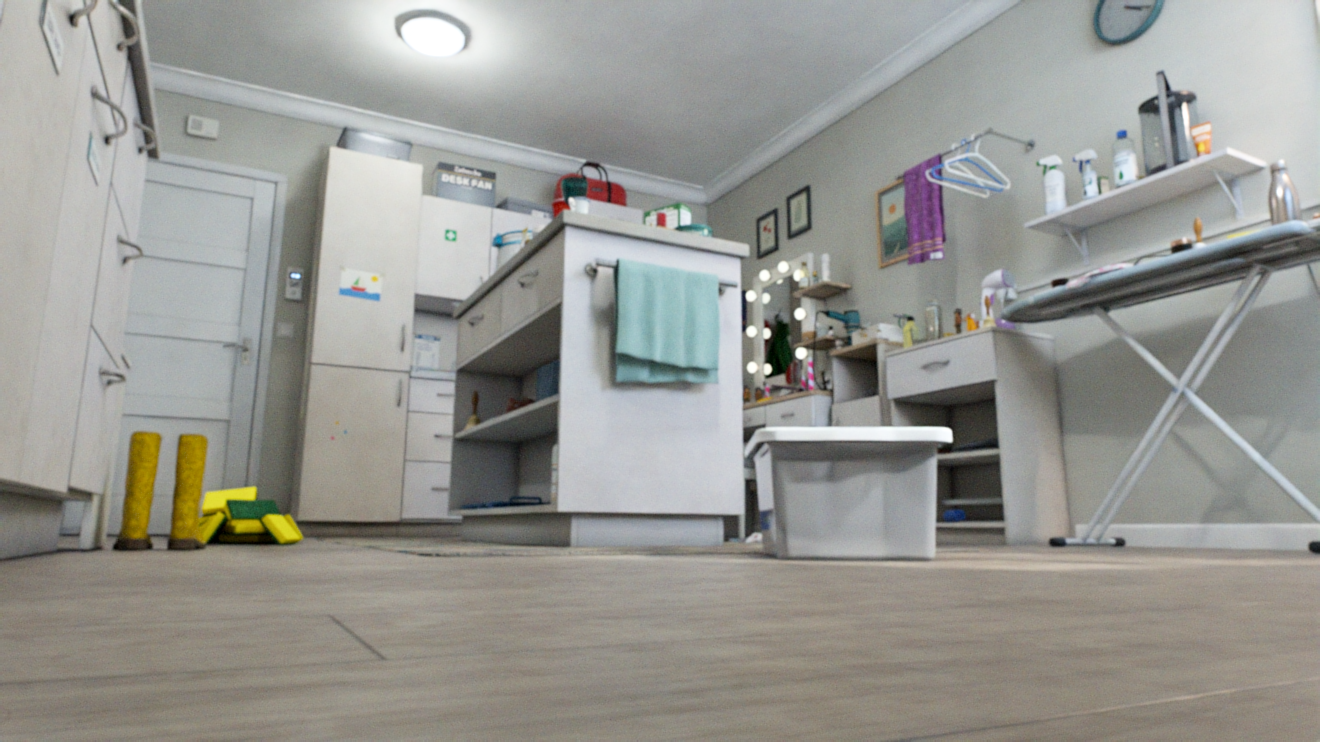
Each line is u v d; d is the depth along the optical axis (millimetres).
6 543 1273
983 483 3764
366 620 480
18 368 936
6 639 391
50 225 1016
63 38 983
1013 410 3328
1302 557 1836
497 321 2794
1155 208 3182
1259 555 1975
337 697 263
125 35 1407
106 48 1252
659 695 269
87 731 217
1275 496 2728
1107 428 3271
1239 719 240
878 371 4408
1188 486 2977
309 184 4966
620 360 2236
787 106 5027
